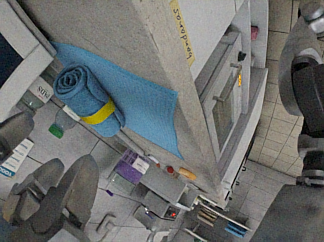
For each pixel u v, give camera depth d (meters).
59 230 0.061
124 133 0.561
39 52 0.195
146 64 0.147
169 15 0.121
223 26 0.264
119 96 0.260
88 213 0.091
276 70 1.004
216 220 2.111
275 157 1.891
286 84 0.306
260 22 0.719
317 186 0.272
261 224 0.245
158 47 0.123
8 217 0.099
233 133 0.795
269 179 2.129
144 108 0.239
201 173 0.414
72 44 0.198
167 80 0.150
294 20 0.690
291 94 0.293
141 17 0.103
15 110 0.433
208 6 0.210
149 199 0.934
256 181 2.186
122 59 0.162
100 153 0.755
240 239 1.868
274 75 1.045
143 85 0.178
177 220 2.009
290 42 0.372
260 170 2.241
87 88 0.223
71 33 0.174
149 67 0.148
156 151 0.512
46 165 0.151
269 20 0.779
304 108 0.276
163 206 0.885
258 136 1.753
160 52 0.126
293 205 0.229
